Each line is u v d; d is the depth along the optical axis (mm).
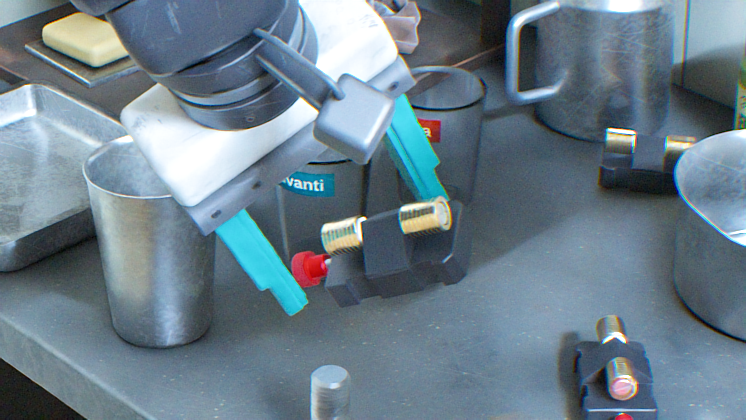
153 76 724
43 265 1161
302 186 1076
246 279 1125
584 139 1235
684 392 985
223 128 742
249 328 1080
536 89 1230
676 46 1282
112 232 1031
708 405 972
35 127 1316
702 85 1276
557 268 1104
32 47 1397
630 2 1173
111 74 1345
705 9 1245
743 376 991
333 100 675
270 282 843
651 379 968
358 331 1066
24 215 1210
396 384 1019
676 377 997
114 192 1075
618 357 961
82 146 1285
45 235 1155
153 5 683
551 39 1218
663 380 996
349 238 848
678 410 972
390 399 1007
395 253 835
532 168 1211
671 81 1300
